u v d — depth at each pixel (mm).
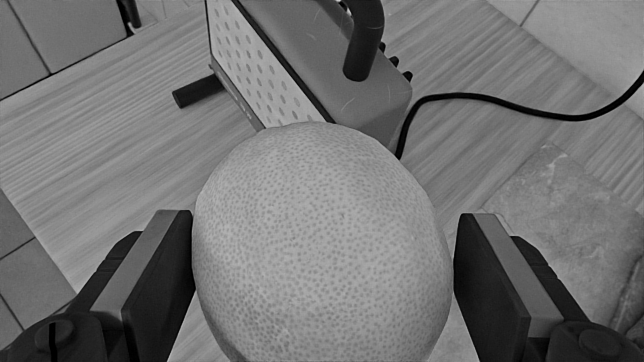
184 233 107
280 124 298
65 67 1463
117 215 358
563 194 412
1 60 1297
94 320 75
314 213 93
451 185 405
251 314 92
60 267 337
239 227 96
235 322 95
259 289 91
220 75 362
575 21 464
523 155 429
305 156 102
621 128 457
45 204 356
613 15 436
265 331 91
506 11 513
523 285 84
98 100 403
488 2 518
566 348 69
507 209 398
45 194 359
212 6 301
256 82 298
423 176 406
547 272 94
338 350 88
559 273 377
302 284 89
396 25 486
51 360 67
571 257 384
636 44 435
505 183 410
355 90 238
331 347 88
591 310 366
